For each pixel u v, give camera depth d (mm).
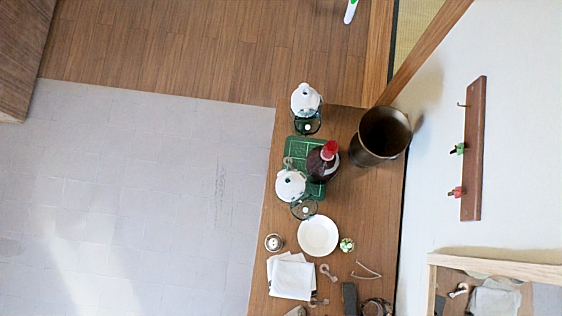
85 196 2091
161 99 2192
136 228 2062
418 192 1047
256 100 2194
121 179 2109
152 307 1991
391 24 2284
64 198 2088
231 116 2177
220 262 2034
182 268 2027
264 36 2265
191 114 2177
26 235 2052
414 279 990
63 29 2264
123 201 2087
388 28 2279
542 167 545
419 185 1046
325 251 1104
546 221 522
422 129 1082
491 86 722
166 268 2026
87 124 2163
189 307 1992
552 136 533
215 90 2203
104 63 2228
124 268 2025
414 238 1031
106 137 2150
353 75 2225
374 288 1106
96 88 2201
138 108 2181
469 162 742
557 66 542
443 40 1009
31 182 2102
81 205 2082
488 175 690
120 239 2051
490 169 686
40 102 2184
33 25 2066
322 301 1091
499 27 721
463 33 885
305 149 1175
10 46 1924
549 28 571
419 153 1081
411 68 1273
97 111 2176
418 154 1088
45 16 2150
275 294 1083
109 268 2024
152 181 2108
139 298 1999
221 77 2218
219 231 2062
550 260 505
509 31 683
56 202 2084
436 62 1040
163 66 2227
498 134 675
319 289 1105
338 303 1098
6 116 2017
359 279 1111
